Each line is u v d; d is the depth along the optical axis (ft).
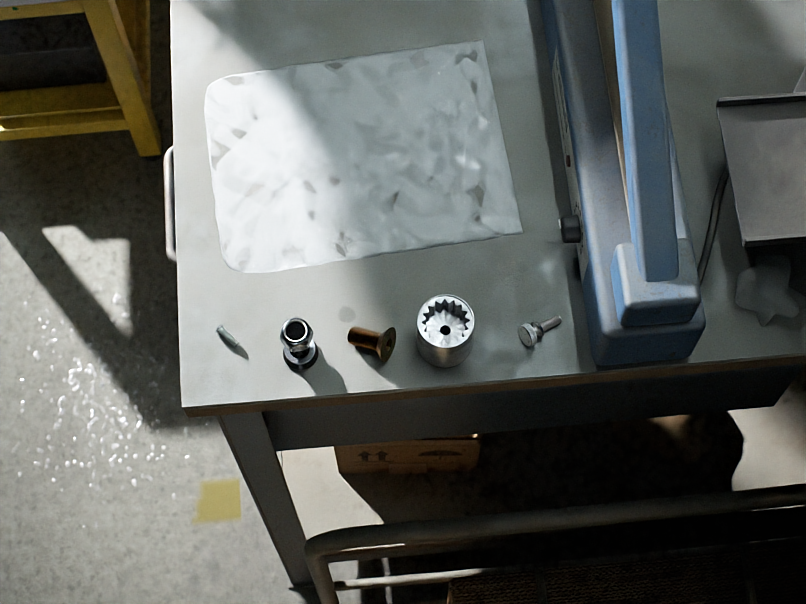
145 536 6.618
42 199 7.253
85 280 7.088
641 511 4.745
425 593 6.512
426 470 6.109
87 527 6.635
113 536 6.619
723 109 3.952
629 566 5.265
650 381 4.598
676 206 3.794
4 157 7.343
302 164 4.157
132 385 6.887
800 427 6.200
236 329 3.977
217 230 4.086
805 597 5.222
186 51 4.303
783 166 3.887
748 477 6.122
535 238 4.068
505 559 6.565
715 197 4.087
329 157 4.165
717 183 4.126
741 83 4.246
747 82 4.247
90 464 6.746
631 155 3.549
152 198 7.248
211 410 3.918
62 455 6.763
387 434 4.888
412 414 4.699
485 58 4.281
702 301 3.715
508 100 4.230
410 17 4.338
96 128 6.950
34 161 7.333
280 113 4.220
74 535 6.622
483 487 6.120
